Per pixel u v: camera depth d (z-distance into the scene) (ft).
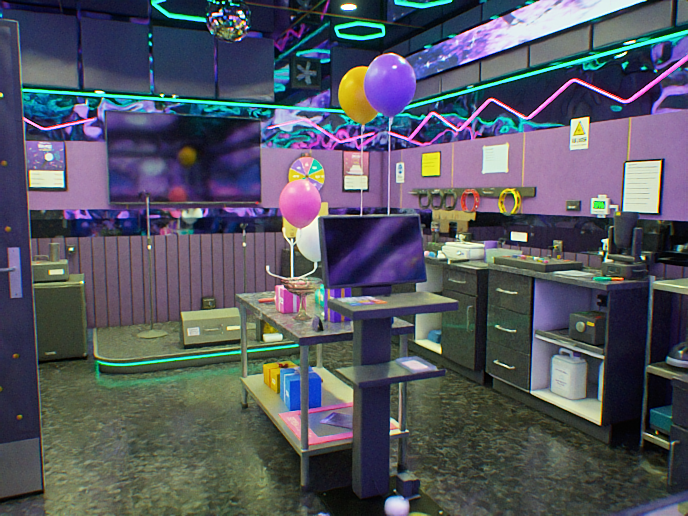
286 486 8.773
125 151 17.014
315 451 8.602
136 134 17.091
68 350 15.287
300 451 8.556
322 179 19.783
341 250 7.829
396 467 9.392
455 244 15.481
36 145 16.244
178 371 14.436
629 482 8.916
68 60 16.281
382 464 8.375
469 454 9.867
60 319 15.131
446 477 9.063
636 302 10.216
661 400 10.768
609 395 10.173
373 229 8.074
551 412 11.556
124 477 9.038
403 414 9.211
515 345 12.125
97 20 16.479
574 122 12.568
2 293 8.032
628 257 10.455
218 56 17.973
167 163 17.537
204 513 8.026
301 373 8.441
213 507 8.180
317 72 19.341
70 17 16.193
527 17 13.553
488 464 9.503
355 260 7.891
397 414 11.653
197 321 15.314
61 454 9.828
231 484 8.829
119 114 16.845
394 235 8.196
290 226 19.570
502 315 12.471
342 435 9.046
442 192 17.281
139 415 11.566
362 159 20.456
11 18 15.617
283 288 9.959
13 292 8.097
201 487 8.737
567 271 11.369
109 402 12.281
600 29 11.701
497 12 14.569
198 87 17.814
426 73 17.642
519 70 13.966
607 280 10.282
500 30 14.445
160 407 12.002
